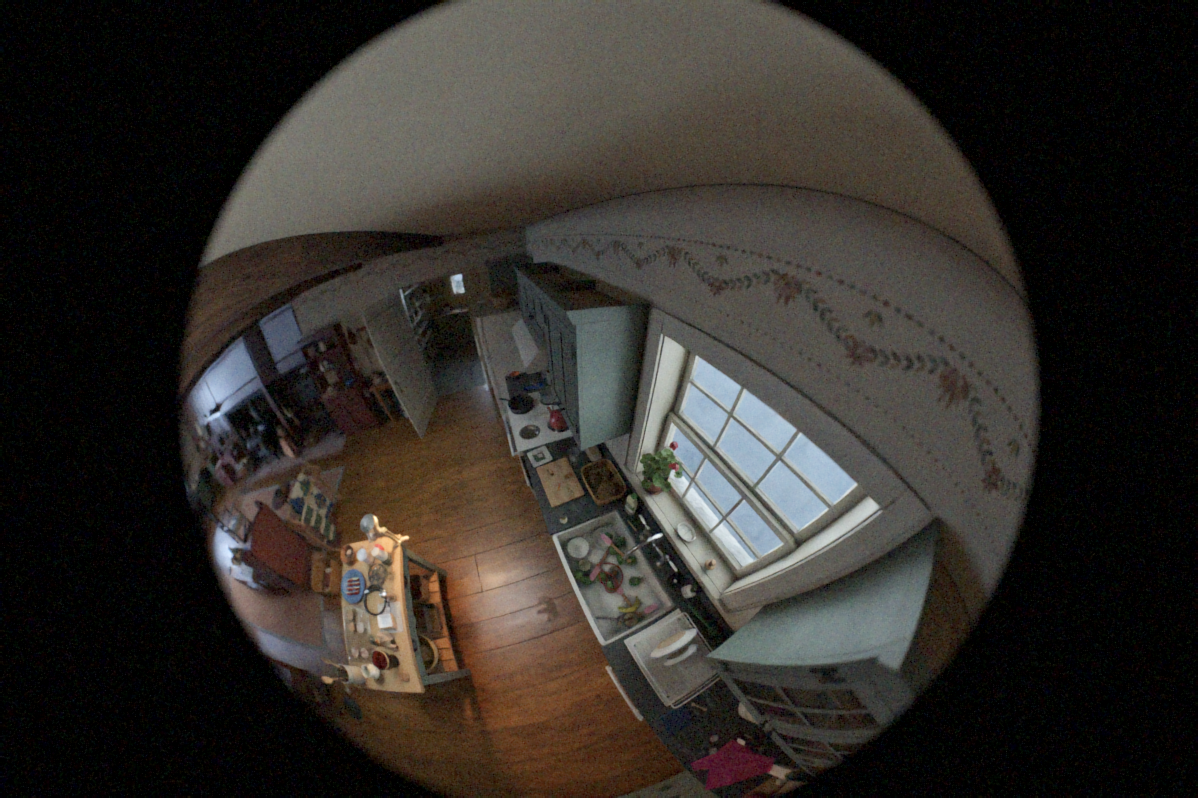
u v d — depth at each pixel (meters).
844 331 0.334
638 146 0.305
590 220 1.139
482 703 0.743
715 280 0.602
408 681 0.421
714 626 0.880
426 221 0.922
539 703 0.856
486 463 2.724
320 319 1.829
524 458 1.931
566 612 1.537
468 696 0.760
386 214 0.492
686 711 0.499
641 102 0.155
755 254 0.463
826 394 0.403
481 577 1.670
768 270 0.450
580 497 1.547
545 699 0.895
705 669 0.673
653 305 0.893
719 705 0.497
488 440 3.026
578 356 0.899
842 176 0.163
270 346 1.303
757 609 0.644
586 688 1.012
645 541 1.010
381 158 0.153
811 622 0.292
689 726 0.422
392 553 1.029
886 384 0.273
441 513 2.104
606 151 0.340
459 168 0.331
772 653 0.288
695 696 0.568
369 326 1.793
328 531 1.278
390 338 2.249
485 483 2.496
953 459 0.134
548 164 0.412
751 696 0.292
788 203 0.333
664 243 0.729
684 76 0.092
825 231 0.293
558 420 1.997
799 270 0.382
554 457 1.807
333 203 0.196
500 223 1.981
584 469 1.676
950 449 0.143
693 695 0.575
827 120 0.071
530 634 1.343
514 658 1.148
